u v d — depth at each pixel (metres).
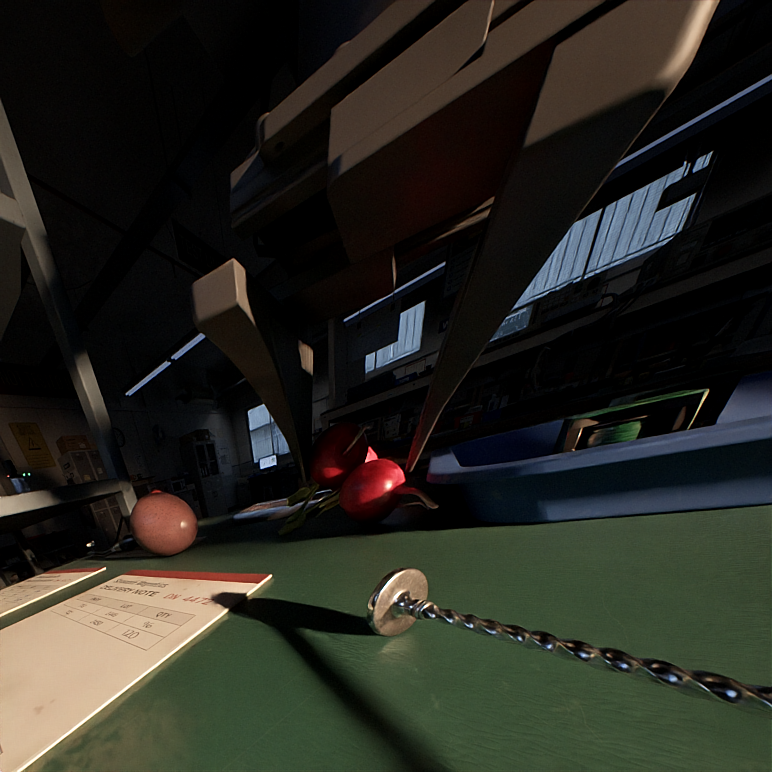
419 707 0.054
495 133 0.061
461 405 4.841
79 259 2.896
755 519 0.082
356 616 0.089
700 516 0.091
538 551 0.096
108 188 2.338
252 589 0.128
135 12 0.086
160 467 5.722
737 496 0.087
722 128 2.507
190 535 0.227
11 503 0.429
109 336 4.280
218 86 1.920
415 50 0.053
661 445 0.080
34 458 3.919
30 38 1.533
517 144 0.059
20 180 0.387
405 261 0.116
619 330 1.306
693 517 0.091
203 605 0.125
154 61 1.733
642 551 0.081
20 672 0.110
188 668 0.086
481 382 1.627
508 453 0.223
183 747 0.060
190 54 1.745
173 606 0.133
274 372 0.120
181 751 0.059
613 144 0.052
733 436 0.073
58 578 0.296
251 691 0.070
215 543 0.261
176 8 0.087
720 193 2.990
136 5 0.084
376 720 0.054
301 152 0.069
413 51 0.053
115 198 2.427
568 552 0.091
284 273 2.691
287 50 1.501
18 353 3.624
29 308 3.339
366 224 0.081
